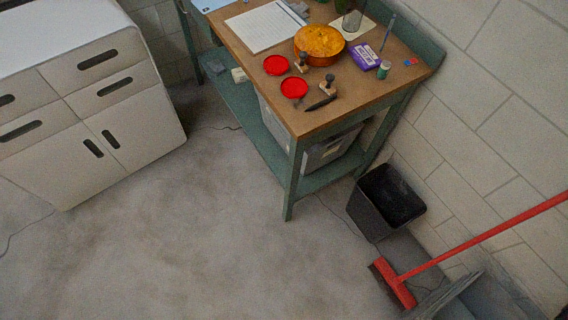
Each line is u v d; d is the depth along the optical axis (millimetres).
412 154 1436
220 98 2176
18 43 1138
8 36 1154
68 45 1141
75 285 1560
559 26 751
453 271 1566
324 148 1403
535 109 884
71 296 1535
